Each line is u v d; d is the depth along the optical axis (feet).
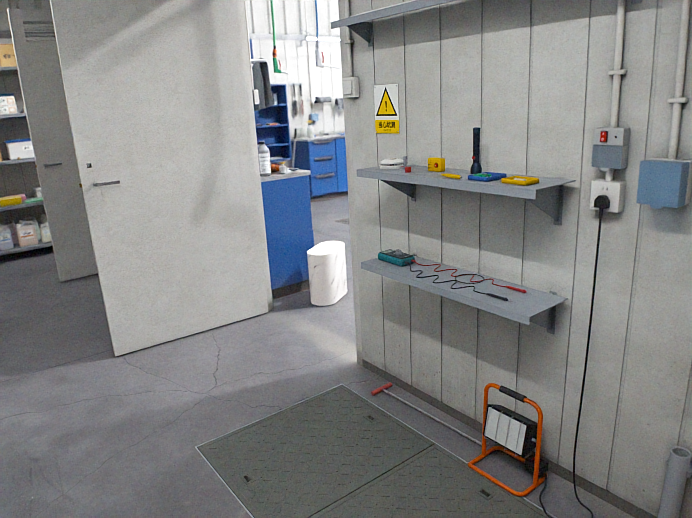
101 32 8.547
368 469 6.473
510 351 6.342
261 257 11.184
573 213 5.296
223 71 9.886
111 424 7.665
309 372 8.915
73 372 9.301
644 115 4.535
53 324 11.544
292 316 11.319
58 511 5.952
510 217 5.931
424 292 7.362
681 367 4.731
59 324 11.528
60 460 6.876
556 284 5.633
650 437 5.110
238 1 9.908
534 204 5.124
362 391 8.238
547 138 5.348
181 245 10.113
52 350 10.234
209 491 6.211
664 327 4.787
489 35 5.625
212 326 10.844
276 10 22.892
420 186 6.978
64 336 10.874
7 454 7.030
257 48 22.444
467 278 6.221
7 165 17.697
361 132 7.712
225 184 10.381
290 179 11.970
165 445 7.124
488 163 6.014
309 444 7.014
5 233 16.898
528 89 5.397
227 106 10.075
